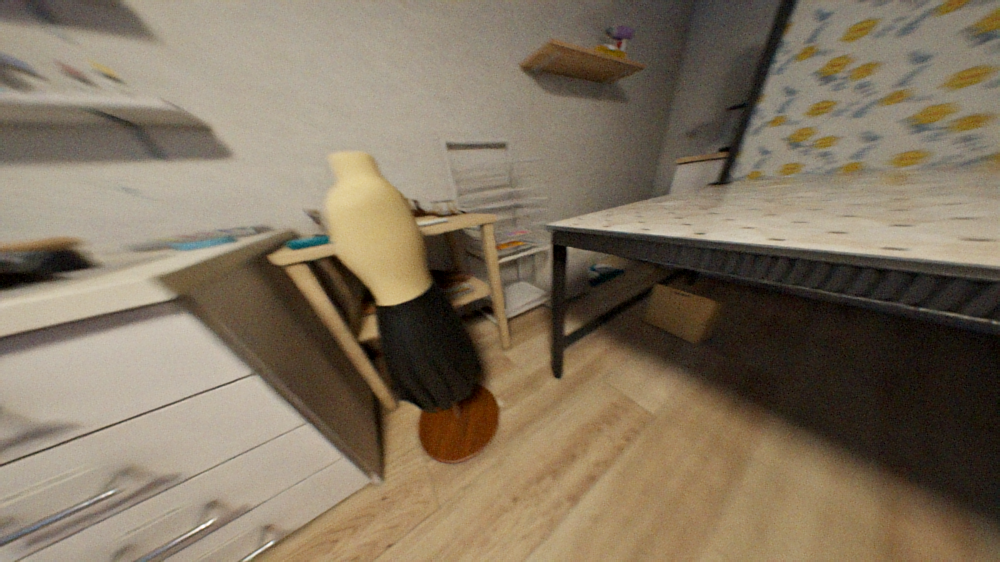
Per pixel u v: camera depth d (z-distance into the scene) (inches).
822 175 33.48
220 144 25.44
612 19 46.05
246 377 13.02
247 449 14.40
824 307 41.29
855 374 28.60
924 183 19.12
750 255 10.08
